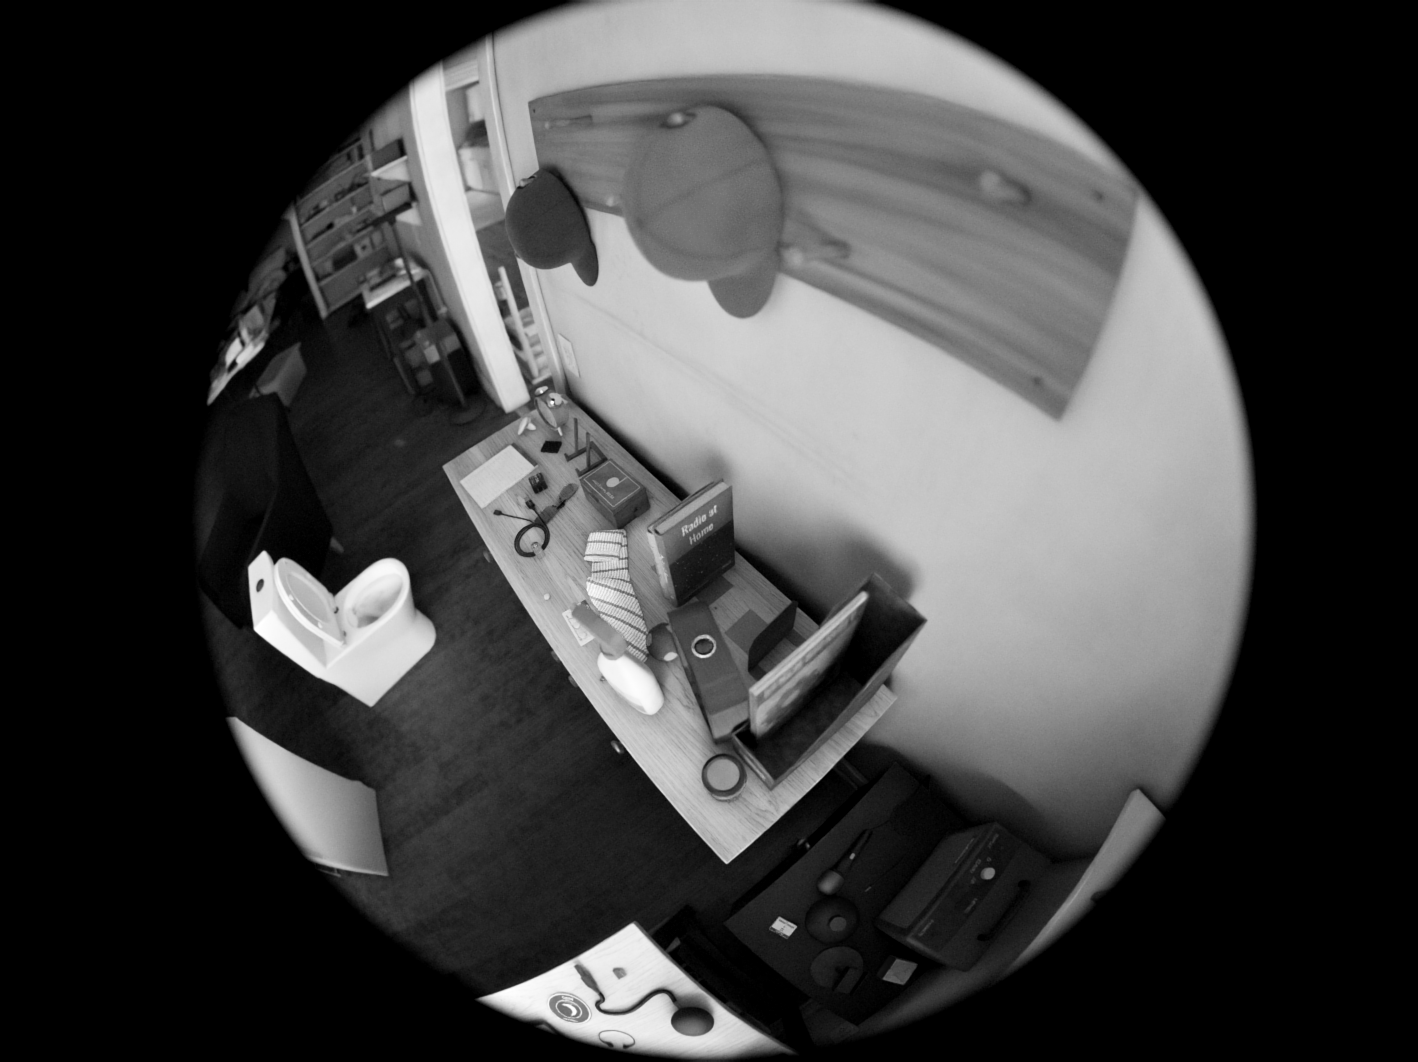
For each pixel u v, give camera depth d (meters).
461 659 1.656
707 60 0.372
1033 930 0.511
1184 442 0.255
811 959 0.700
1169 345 0.230
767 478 0.807
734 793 0.643
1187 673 0.319
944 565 0.580
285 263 4.889
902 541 0.622
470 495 1.129
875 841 0.855
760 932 0.749
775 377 0.640
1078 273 0.255
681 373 0.830
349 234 3.619
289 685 1.525
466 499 1.122
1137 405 0.282
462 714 1.524
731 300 0.567
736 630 0.895
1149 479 0.301
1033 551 0.451
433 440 2.429
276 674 1.549
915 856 0.823
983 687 0.638
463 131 5.918
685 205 0.386
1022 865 0.586
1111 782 0.476
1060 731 0.536
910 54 0.236
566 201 0.689
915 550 0.610
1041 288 0.288
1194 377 0.221
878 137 0.307
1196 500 0.263
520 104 0.672
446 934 1.001
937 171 0.292
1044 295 0.290
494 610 1.785
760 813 0.695
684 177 0.370
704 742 0.771
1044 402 0.342
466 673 1.622
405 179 1.726
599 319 0.963
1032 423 0.380
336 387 2.949
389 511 2.126
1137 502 0.321
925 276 0.366
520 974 0.950
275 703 1.457
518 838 1.267
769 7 0.270
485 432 2.433
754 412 0.727
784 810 0.696
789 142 0.373
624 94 0.469
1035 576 0.465
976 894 0.571
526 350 2.500
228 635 1.638
